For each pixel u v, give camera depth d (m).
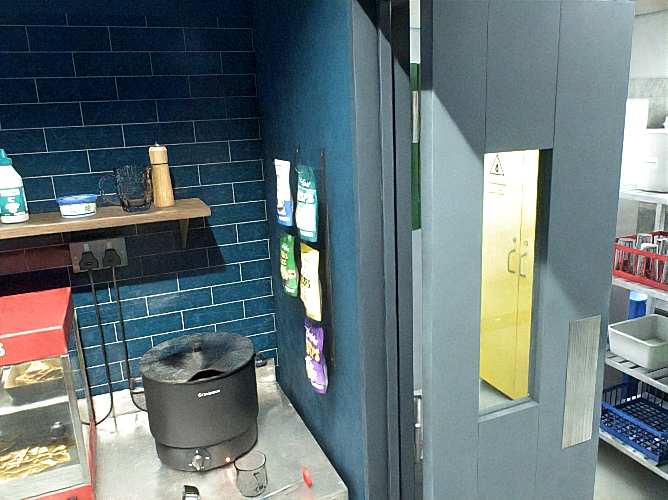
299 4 1.246
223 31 1.596
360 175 1.070
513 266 3.117
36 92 1.447
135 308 1.667
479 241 1.153
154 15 1.517
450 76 1.042
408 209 1.129
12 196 1.355
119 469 1.443
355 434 1.289
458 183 1.101
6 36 1.396
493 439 1.294
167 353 1.475
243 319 1.812
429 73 1.034
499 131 1.113
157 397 1.368
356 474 1.321
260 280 1.806
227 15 1.591
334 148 1.170
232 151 1.680
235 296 1.784
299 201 1.243
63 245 1.552
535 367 1.324
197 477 1.397
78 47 1.463
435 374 1.183
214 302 1.761
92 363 1.653
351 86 1.039
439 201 1.092
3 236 1.305
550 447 1.379
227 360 1.429
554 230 1.228
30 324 1.204
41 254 1.535
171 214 1.446
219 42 1.598
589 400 1.397
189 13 1.551
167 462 1.430
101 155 1.540
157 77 1.554
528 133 1.142
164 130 1.591
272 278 1.821
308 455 1.466
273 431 1.584
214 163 1.667
